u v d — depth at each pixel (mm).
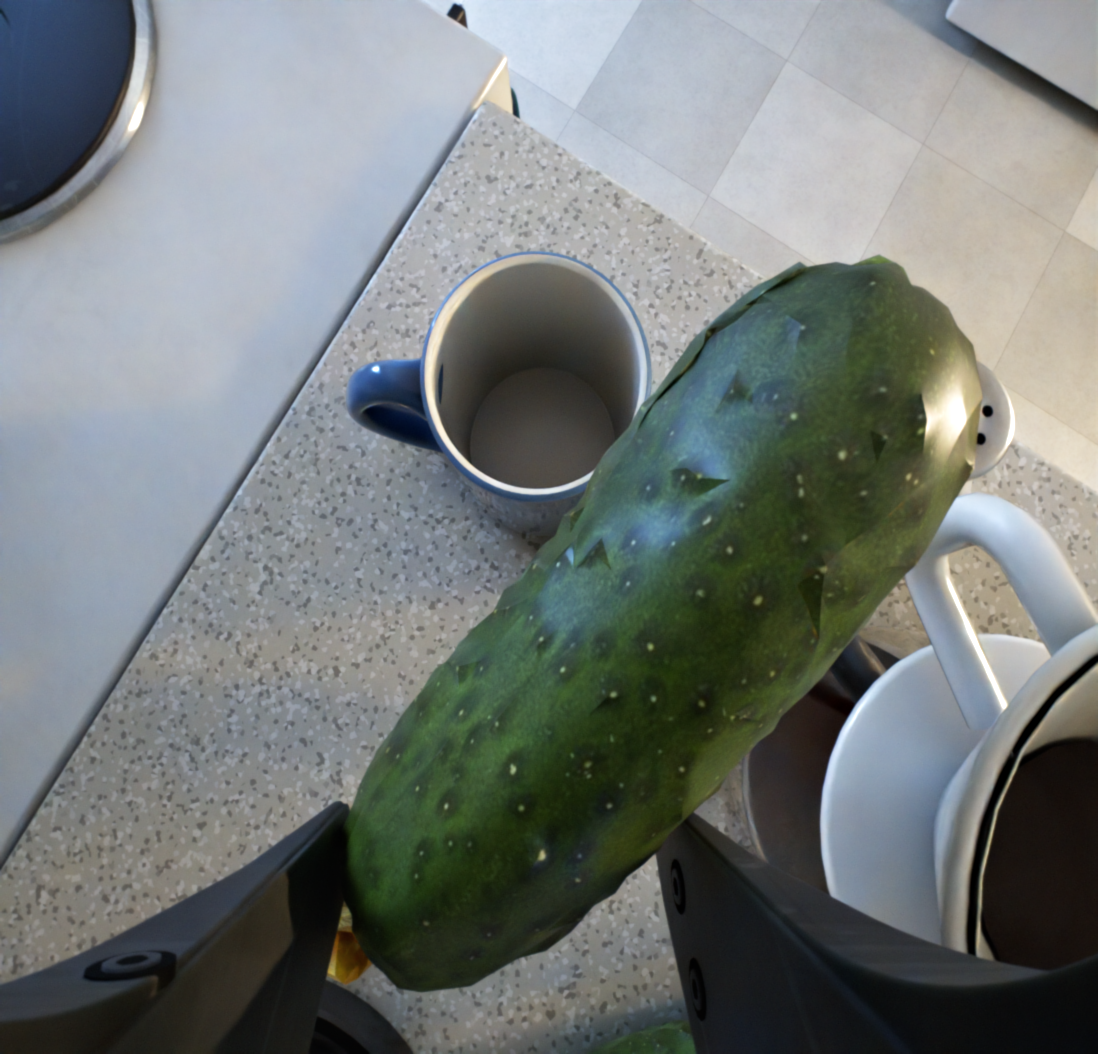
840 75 1355
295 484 327
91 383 341
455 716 114
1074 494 325
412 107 358
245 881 96
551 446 322
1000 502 149
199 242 350
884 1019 64
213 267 348
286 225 351
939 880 138
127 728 314
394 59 362
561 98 1352
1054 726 153
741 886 96
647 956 301
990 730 131
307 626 319
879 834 194
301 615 320
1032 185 1325
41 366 342
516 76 1358
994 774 123
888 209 1320
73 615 327
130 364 342
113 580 329
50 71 353
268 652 318
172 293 346
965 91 1350
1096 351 1284
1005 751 124
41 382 341
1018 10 1235
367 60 362
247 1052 90
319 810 309
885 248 1311
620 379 277
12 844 316
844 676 213
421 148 356
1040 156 1332
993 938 158
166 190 353
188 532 332
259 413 339
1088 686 136
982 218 1317
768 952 87
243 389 340
